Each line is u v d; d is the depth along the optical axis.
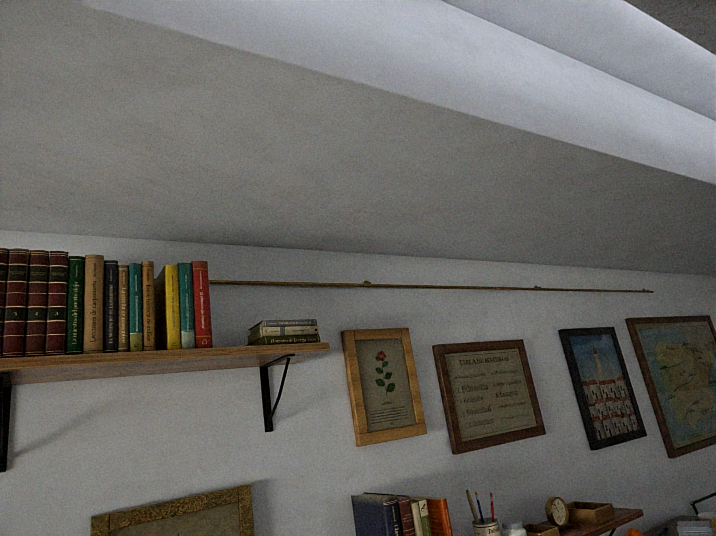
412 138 1.042
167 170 1.022
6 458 1.031
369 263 1.722
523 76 1.153
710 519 1.762
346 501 1.390
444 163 1.170
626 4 1.168
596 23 1.215
